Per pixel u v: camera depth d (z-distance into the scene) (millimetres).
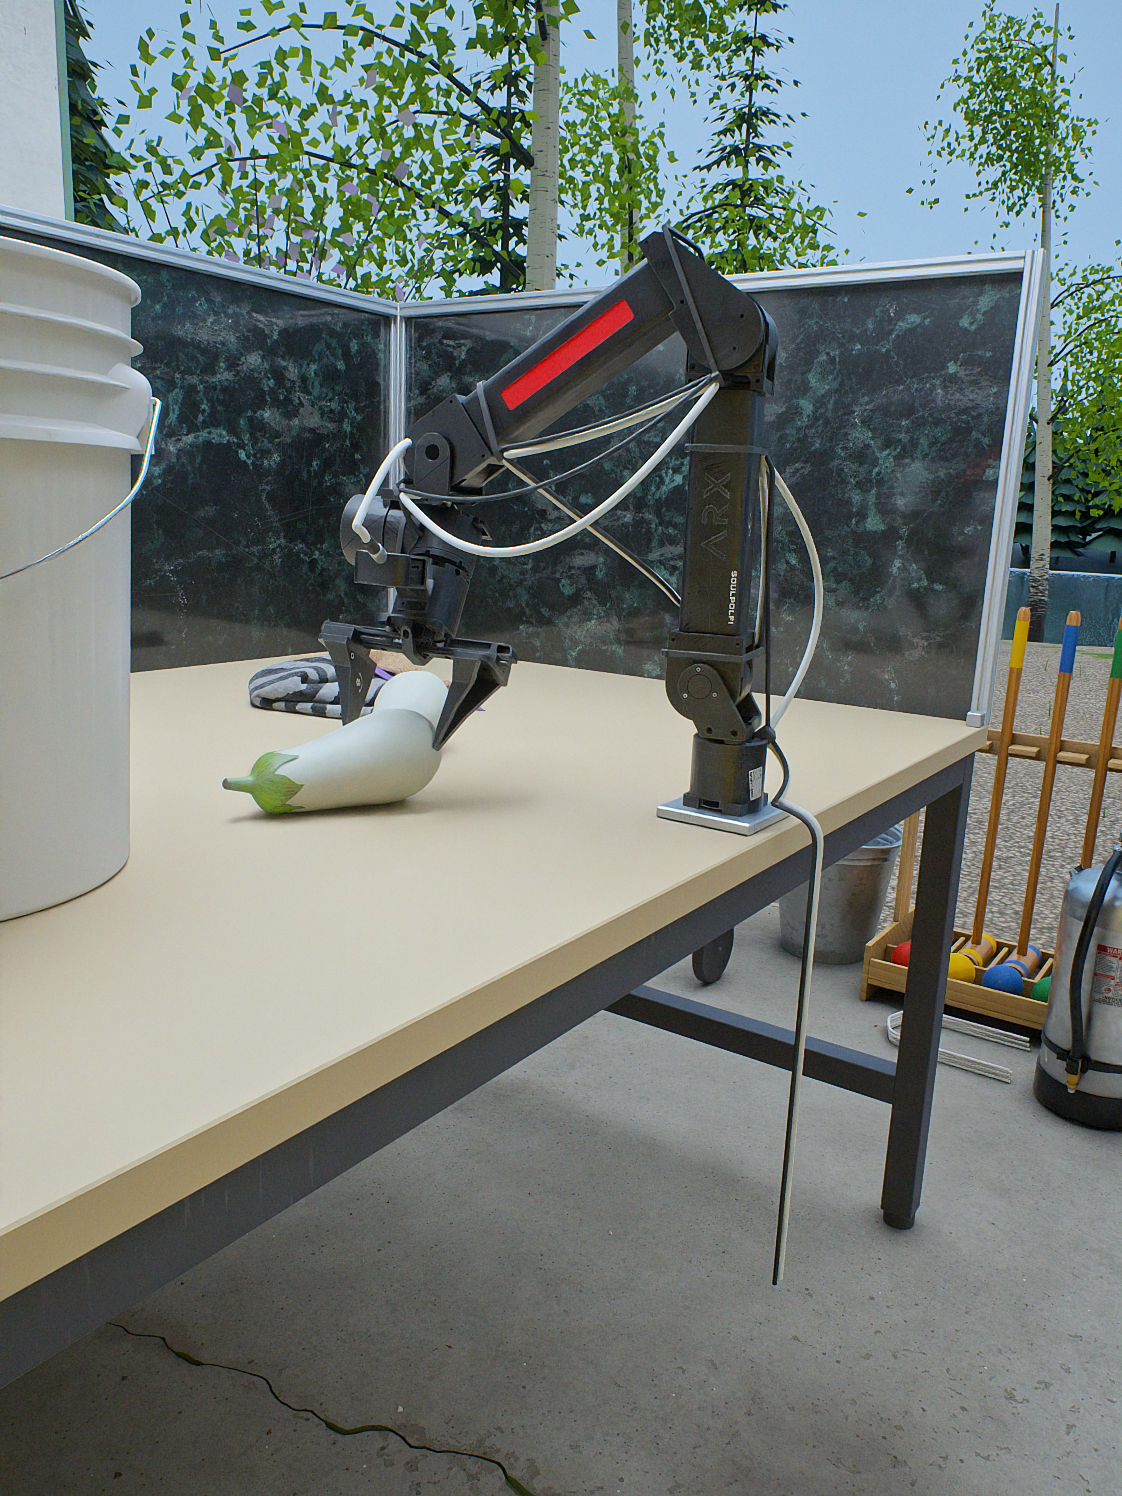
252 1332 1314
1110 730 2118
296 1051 514
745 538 871
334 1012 555
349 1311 1355
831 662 1535
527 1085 1899
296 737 1181
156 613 1568
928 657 1460
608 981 728
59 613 642
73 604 651
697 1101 1872
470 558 958
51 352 608
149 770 1017
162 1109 461
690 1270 1453
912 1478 1152
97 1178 414
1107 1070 1804
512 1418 1207
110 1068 492
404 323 1849
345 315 1768
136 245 1442
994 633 1391
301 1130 497
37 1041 513
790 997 2290
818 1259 1486
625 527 1682
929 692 1466
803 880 995
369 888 733
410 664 1438
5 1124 446
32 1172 416
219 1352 1282
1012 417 1341
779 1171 1681
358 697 957
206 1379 1242
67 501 634
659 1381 1266
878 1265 1479
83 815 685
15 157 1513
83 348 630
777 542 1551
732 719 882
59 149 1573
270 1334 1312
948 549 1425
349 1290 1391
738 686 885
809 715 1440
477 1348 1304
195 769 1027
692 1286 1423
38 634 632
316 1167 524
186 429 1562
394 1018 551
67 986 571
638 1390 1252
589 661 1756
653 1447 1177
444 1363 1279
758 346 826
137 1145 435
